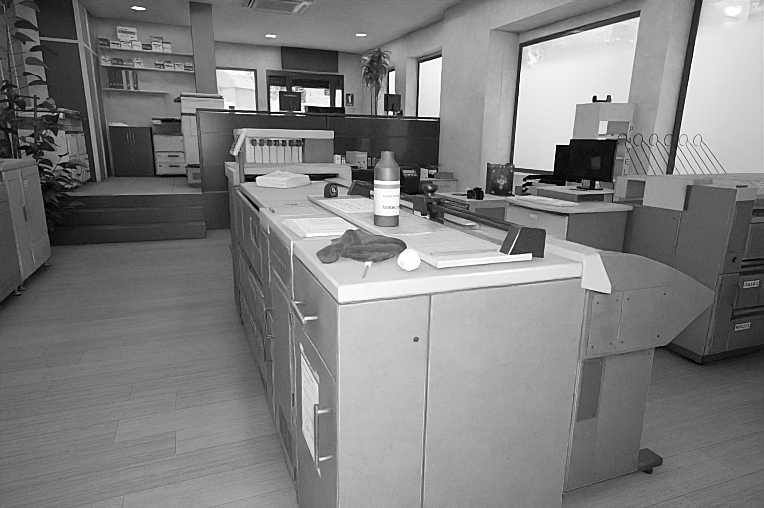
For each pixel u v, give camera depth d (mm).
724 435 2374
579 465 1857
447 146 7933
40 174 5132
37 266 4627
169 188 7387
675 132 4803
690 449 2258
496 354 1253
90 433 2291
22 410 2474
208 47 7806
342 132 7543
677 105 4767
